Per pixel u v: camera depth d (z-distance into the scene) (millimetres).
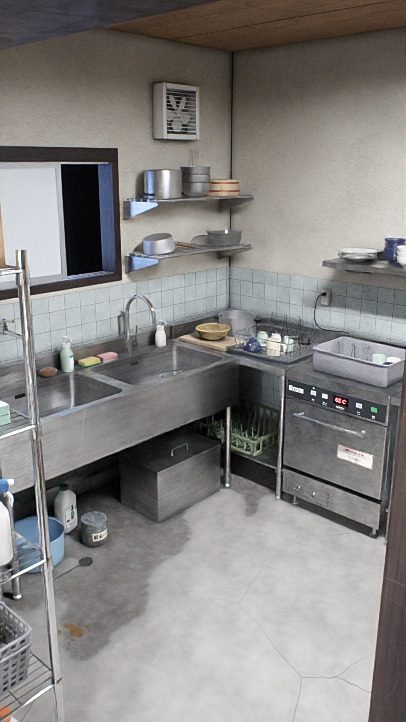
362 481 3195
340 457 3256
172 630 2624
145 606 2768
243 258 4199
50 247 3287
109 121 3350
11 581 2930
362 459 3166
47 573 1590
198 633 2608
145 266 3503
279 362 3489
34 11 493
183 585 2907
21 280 1372
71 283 3373
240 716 2211
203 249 3760
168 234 3562
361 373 3158
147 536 3292
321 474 3363
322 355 3301
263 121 3864
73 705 2254
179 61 3616
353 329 3741
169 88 3498
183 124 3716
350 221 3609
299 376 3326
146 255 3515
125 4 472
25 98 2977
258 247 4095
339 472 3280
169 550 3172
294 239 3894
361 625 2653
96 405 2877
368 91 3372
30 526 3192
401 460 301
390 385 3125
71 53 3105
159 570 3015
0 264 1365
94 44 3189
